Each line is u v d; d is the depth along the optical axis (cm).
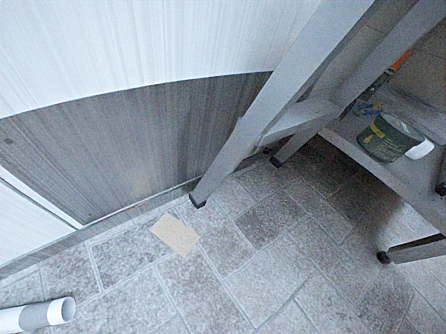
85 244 36.6
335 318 31.9
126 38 14.3
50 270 32.8
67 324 28.1
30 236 27.7
